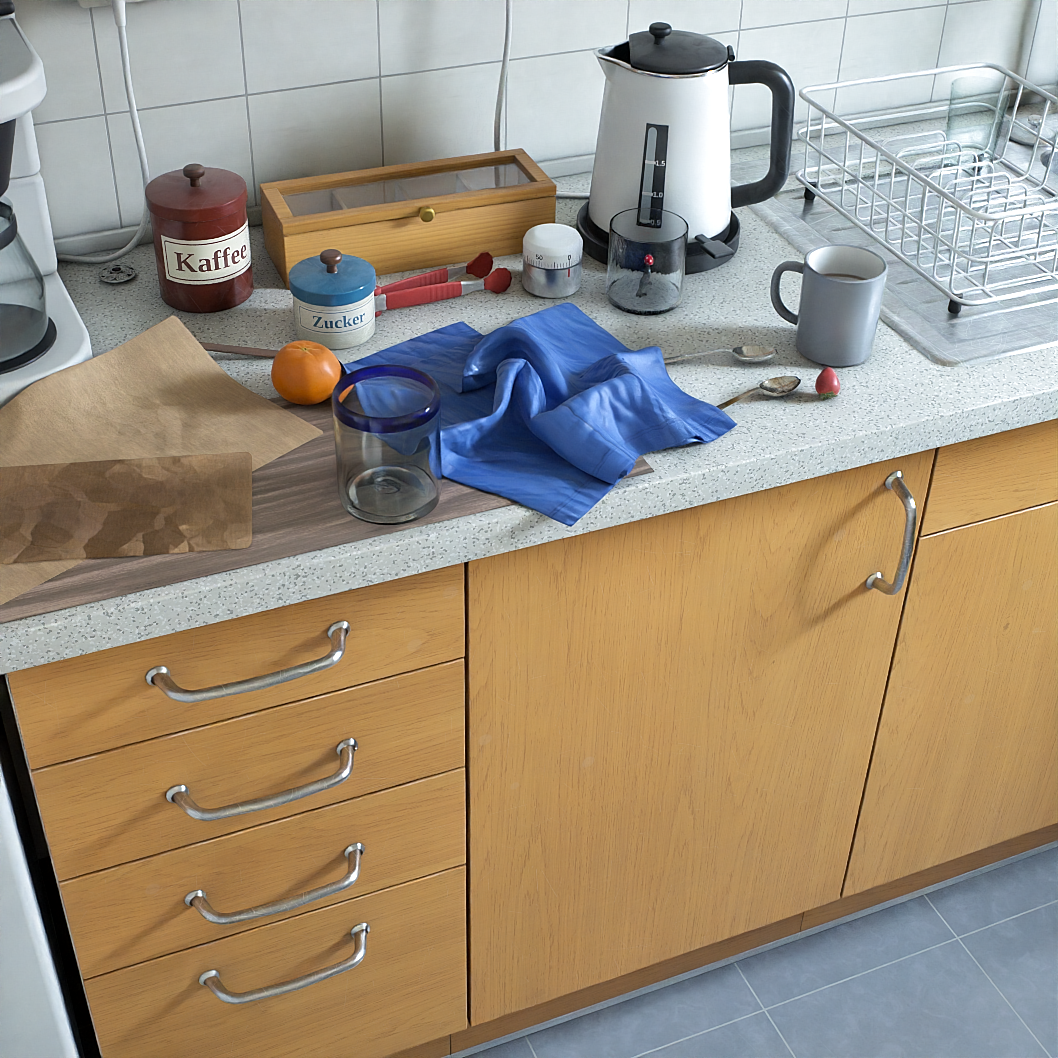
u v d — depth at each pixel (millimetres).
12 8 1390
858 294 1471
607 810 1662
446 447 1344
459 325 1569
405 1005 1718
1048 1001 2016
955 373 1520
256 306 1596
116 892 1442
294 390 1417
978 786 1932
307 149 1721
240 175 1707
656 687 1580
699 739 1656
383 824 1534
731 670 1612
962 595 1696
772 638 1609
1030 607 1760
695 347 1548
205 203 1516
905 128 2008
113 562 1253
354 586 1292
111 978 1506
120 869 1427
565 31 1764
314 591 1278
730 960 2053
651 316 1596
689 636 1555
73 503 1312
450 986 1731
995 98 2056
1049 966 2061
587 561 1440
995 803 1972
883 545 1595
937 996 2020
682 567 1495
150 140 1644
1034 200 1852
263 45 1635
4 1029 1431
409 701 1451
